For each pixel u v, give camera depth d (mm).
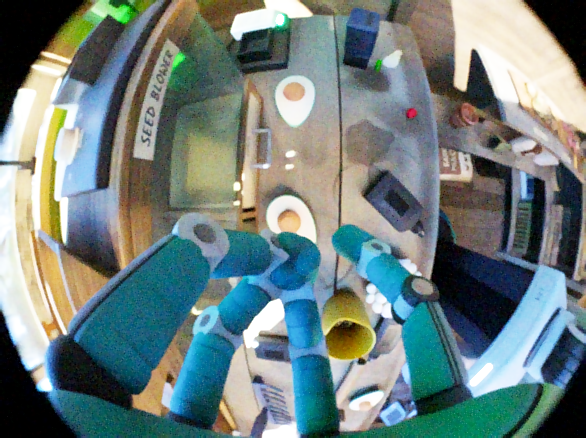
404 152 308
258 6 274
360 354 258
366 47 223
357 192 325
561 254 490
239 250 60
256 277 78
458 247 682
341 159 324
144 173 96
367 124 309
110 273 165
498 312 326
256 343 350
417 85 285
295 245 82
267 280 81
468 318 429
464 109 489
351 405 353
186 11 71
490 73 225
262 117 325
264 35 263
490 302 378
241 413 442
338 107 310
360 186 324
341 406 392
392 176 290
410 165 309
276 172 335
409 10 210
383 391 372
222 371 55
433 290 66
